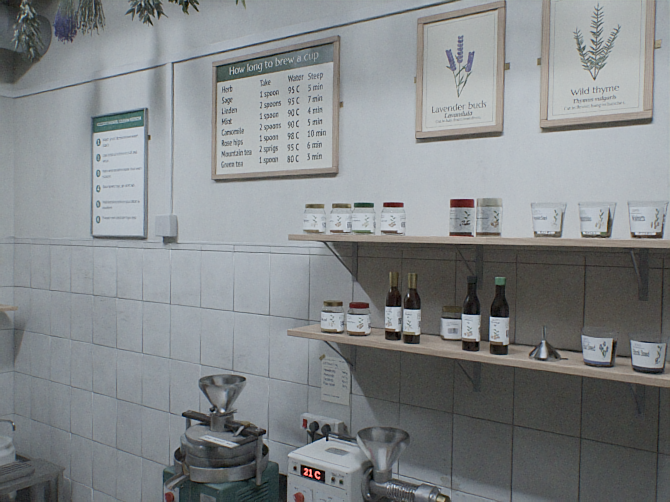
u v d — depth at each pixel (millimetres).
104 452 3192
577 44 1807
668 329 1689
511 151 1934
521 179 1917
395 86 2170
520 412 1929
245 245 2597
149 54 2938
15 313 3686
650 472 1720
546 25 1848
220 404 2271
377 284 2224
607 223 1605
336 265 2328
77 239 3300
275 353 2509
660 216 1511
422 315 2122
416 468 2144
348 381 2301
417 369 2136
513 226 1934
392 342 1924
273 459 2523
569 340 1841
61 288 3399
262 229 2540
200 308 2762
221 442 2132
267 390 2537
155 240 2929
